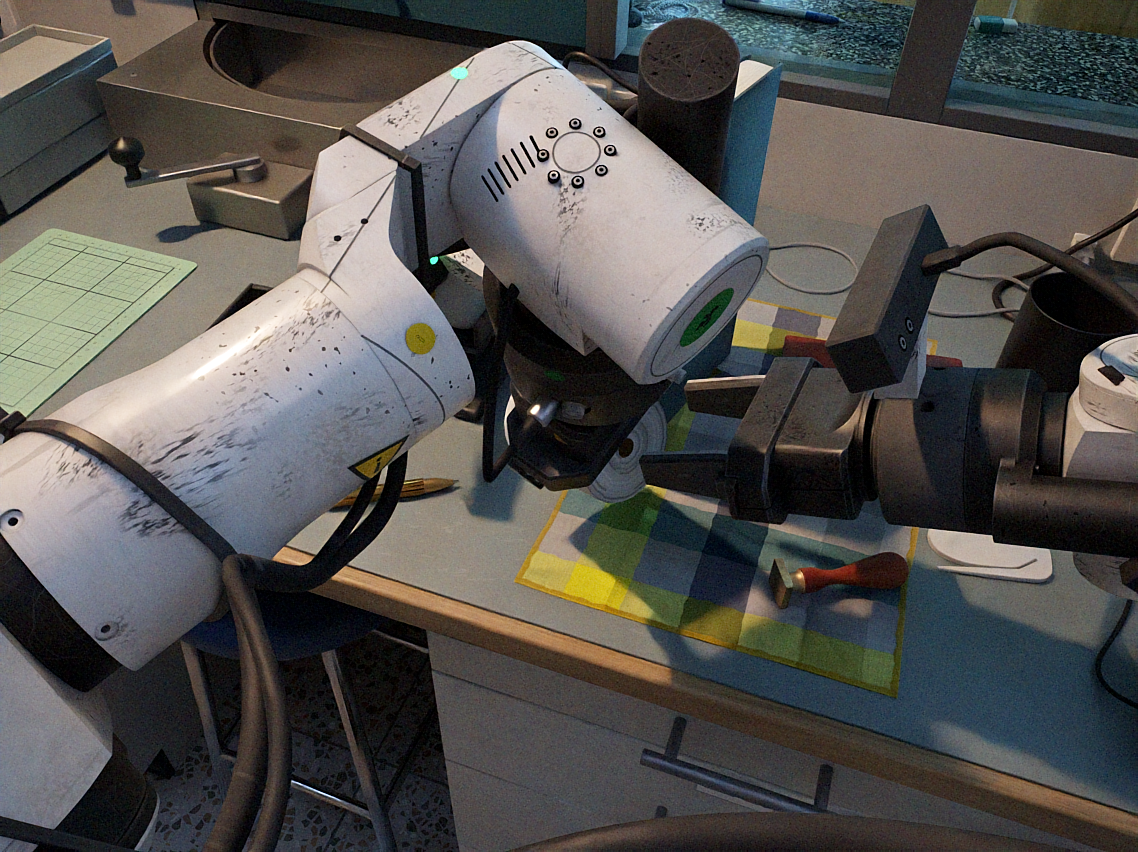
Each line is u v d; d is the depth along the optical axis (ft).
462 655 2.483
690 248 0.955
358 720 3.463
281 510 0.865
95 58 3.325
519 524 2.242
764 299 2.917
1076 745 1.865
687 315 0.985
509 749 2.762
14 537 0.750
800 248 3.127
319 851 4.553
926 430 1.541
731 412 1.967
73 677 0.798
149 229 3.120
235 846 0.561
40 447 0.793
